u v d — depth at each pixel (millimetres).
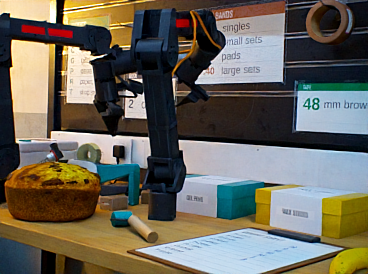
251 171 1446
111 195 1311
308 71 1371
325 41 1253
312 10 1273
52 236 993
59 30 1345
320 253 905
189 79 1389
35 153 1614
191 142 1574
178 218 1201
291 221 1114
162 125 1147
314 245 962
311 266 843
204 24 1296
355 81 1294
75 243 952
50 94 2007
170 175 1173
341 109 1316
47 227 1060
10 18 1297
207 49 1342
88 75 1896
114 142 1763
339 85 1319
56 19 1985
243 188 1238
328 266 846
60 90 1995
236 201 1219
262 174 1425
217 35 1345
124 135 1851
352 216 1081
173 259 834
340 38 1249
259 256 871
